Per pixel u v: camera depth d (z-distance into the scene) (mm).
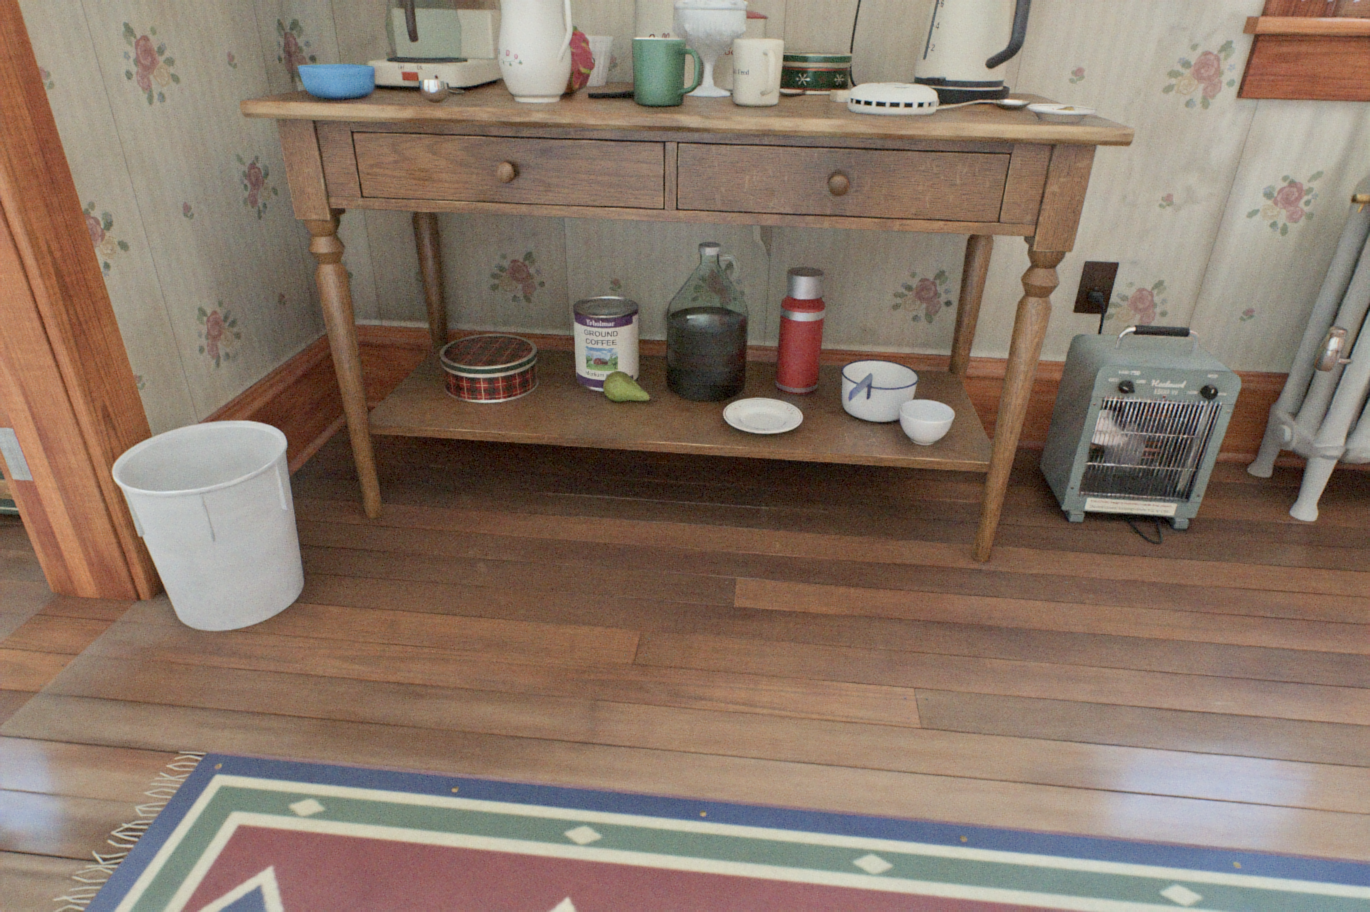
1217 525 1712
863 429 1612
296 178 1360
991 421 1985
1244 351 1869
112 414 1326
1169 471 1646
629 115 1239
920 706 1252
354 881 981
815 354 1712
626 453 1940
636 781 1121
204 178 1536
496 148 1316
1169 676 1318
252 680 1274
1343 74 1591
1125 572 1562
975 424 1640
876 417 1623
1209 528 1701
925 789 1118
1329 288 1691
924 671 1318
